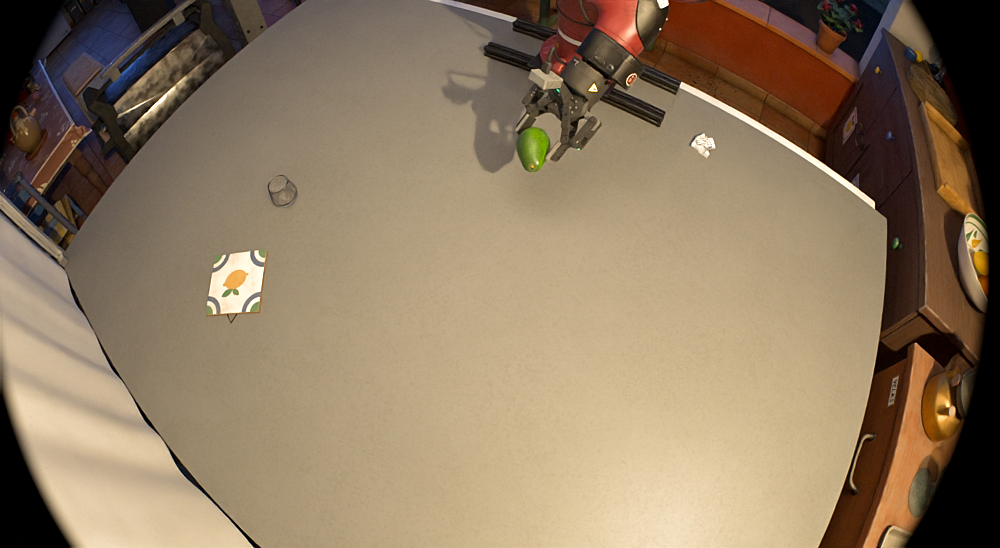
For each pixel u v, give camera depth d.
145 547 0.332
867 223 0.809
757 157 0.893
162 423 0.664
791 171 0.876
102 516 0.304
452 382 0.703
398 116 0.964
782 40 1.713
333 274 0.795
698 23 1.978
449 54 1.061
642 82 1.000
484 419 0.675
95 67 1.944
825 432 0.614
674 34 2.134
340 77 1.045
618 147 0.904
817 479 0.577
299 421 0.676
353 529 0.597
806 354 0.686
